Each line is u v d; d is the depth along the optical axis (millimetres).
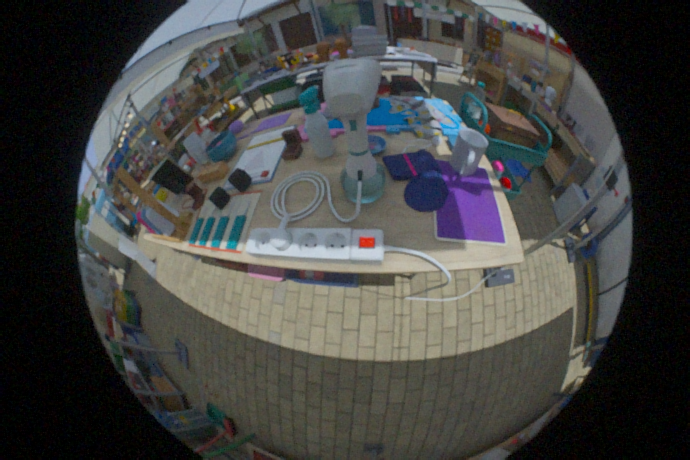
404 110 529
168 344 791
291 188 431
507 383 474
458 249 300
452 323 813
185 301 1051
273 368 789
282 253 300
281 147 532
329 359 812
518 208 1072
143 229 1885
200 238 384
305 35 3348
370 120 512
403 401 622
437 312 866
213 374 717
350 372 761
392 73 2934
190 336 879
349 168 320
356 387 707
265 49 3616
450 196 353
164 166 403
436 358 730
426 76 2764
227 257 359
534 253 871
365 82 163
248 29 1045
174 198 570
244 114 2935
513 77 1189
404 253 314
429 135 456
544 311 636
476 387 552
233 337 897
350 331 885
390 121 498
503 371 544
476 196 344
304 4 2031
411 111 523
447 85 2445
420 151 409
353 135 253
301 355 833
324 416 602
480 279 904
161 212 320
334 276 1040
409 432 469
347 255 283
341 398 674
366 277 1028
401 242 325
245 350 854
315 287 1036
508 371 527
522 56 793
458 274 945
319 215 378
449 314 843
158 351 476
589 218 559
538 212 1011
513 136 449
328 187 401
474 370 625
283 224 307
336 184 414
